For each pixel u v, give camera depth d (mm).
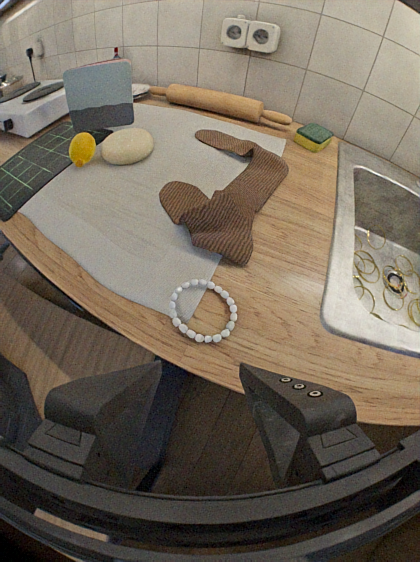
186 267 253
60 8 423
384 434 713
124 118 434
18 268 1024
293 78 482
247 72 511
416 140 449
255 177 366
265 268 267
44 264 221
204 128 471
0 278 288
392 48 326
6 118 376
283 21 381
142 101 557
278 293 248
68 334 270
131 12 438
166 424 630
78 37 526
